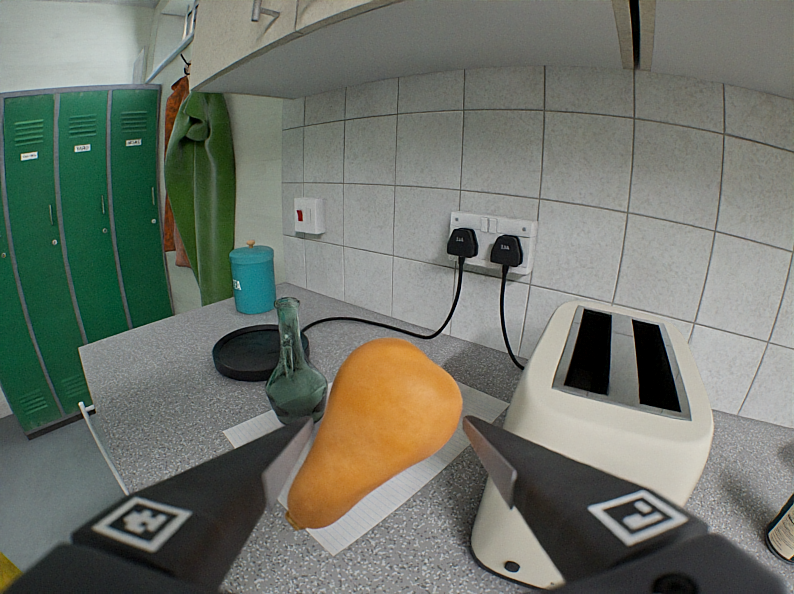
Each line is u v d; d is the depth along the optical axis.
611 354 0.255
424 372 0.158
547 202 0.545
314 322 0.738
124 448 0.331
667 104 0.384
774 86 0.245
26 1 0.754
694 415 0.171
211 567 0.052
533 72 0.493
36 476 0.890
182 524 0.056
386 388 0.150
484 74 0.543
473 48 0.445
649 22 0.244
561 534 0.064
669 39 0.263
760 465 0.284
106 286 1.442
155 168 1.548
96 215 1.323
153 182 1.560
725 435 0.362
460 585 0.231
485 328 0.672
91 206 1.288
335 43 0.437
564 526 0.065
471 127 0.587
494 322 0.657
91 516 0.850
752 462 0.295
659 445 0.155
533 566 0.207
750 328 0.374
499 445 0.125
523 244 0.544
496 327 0.657
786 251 0.316
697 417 0.168
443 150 0.631
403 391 0.149
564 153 0.506
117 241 1.456
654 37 0.273
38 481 0.872
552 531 0.069
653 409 0.182
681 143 0.390
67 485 0.934
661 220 0.441
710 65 0.281
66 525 0.753
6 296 0.948
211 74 0.524
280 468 0.110
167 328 0.674
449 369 0.595
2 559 0.152
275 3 0.388
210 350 0.605
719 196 0.374
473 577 0.239
